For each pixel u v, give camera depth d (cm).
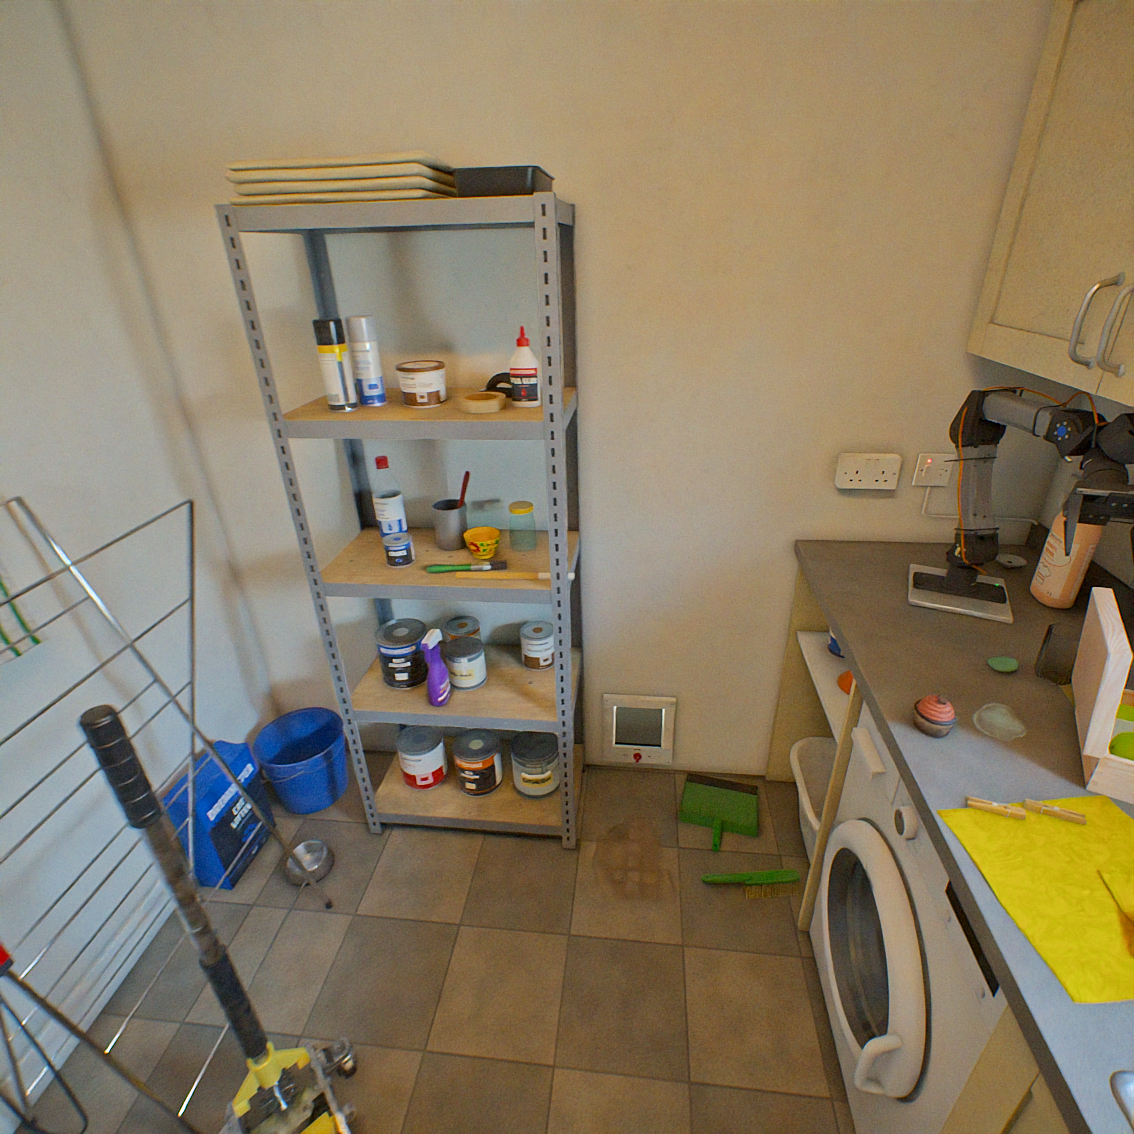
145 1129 132.7
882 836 120.5
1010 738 103.8
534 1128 131.3
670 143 136.4
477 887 181.3
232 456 183.0
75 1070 142.7
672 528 178.1
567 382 162.1
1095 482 102.9
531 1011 151.5
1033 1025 66.7
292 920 173.7
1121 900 77.9
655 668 201.2
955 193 134.9
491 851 192.1
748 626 190.2
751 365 155.6
